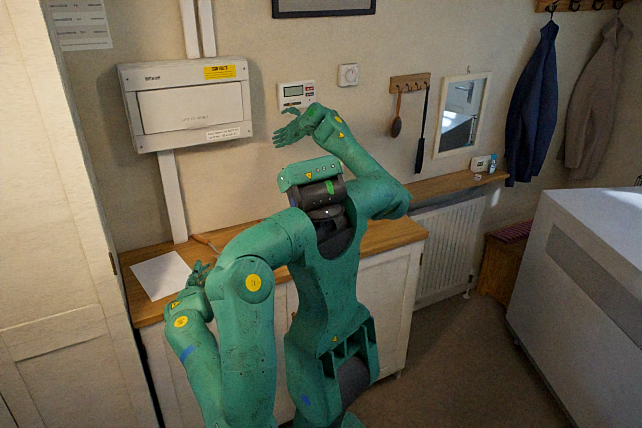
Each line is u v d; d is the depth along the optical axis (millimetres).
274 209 1863
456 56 1958
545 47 2089
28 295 1082
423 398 2122
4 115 896
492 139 2322
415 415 2041
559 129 2561
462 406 2085
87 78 1326
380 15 1692
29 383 1190
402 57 1826
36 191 987
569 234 1857
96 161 1443
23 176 961
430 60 1900
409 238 1725
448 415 2042
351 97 1795
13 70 870
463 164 2302
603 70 2343
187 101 1393
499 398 2125
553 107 2181
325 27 1609
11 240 1008
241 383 690
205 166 1630
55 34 1122
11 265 1032
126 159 1486
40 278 1078
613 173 2572
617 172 2550
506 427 1990
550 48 2085
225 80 1426
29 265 1051
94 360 1253
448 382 2206
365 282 1752
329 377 1001
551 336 2012
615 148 2530
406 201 1183
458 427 1989
